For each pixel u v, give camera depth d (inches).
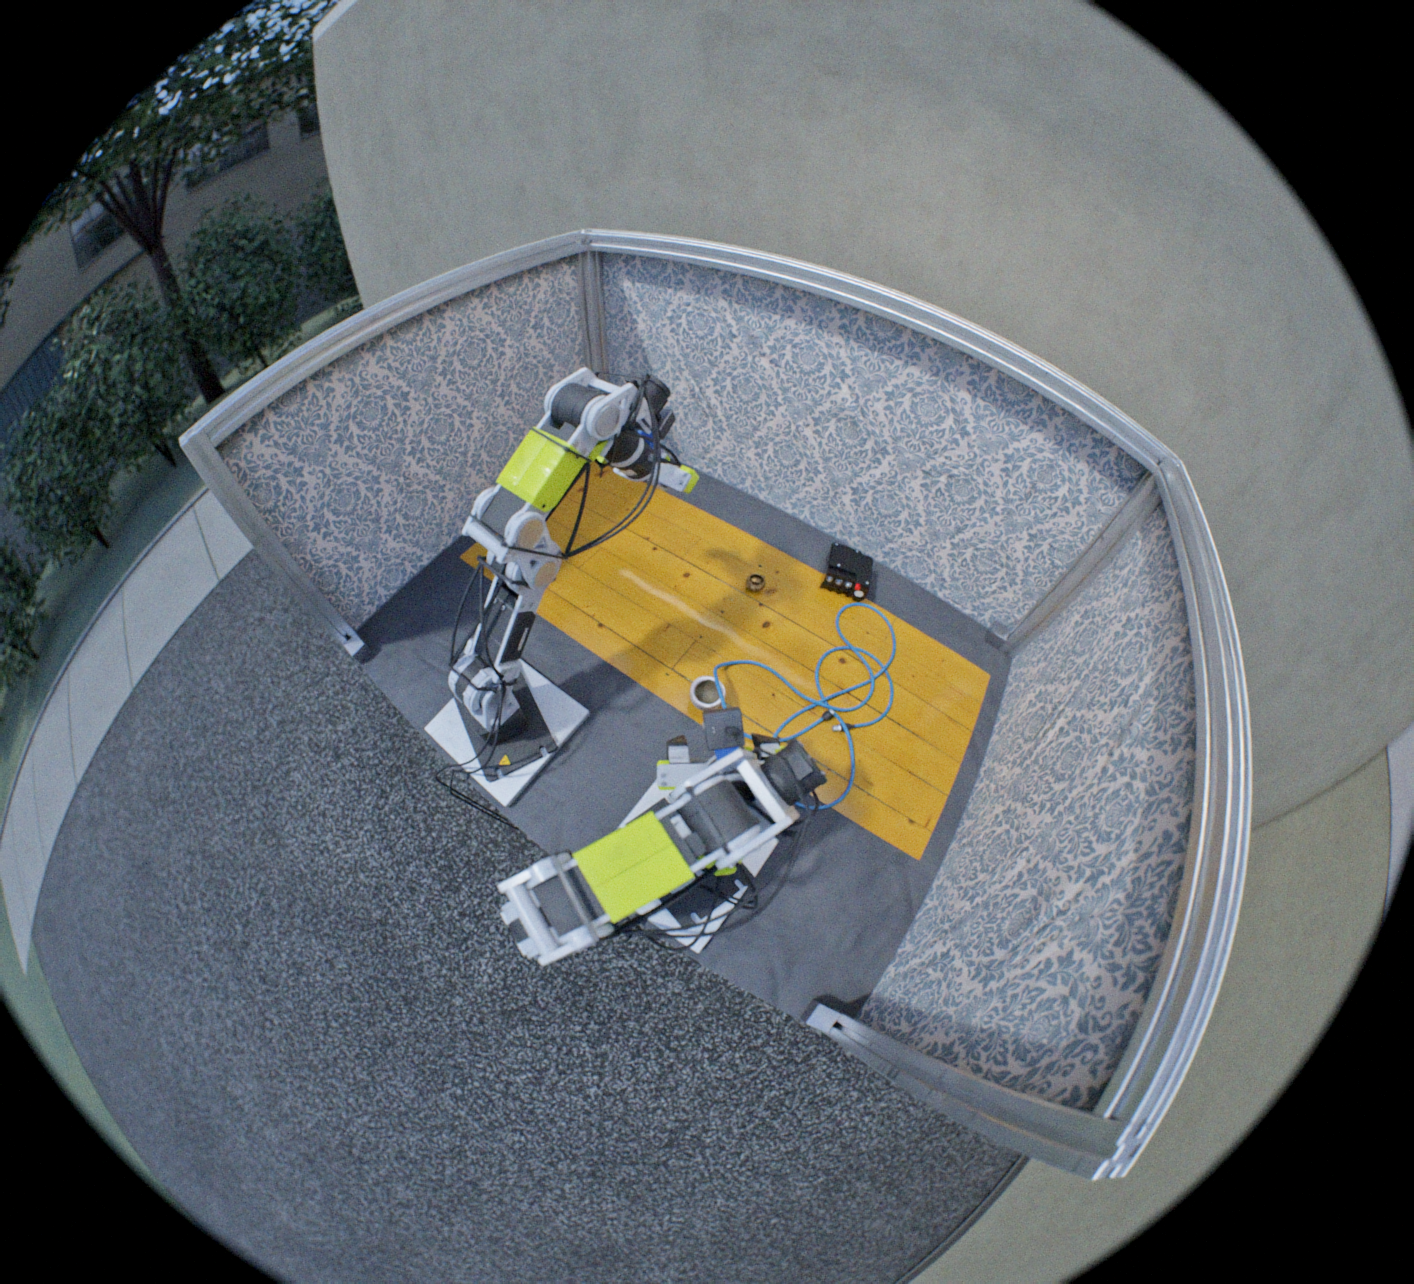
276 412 18.96
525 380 34.56
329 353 18.77
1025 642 31.03
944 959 17.21
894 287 29.37
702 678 29.93
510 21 15.31
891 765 28.65
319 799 56.97
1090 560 22.91
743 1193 29.08
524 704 29.62
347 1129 28.19
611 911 13.13
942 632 34.33
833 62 14.36
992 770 26.20
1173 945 5.05
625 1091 39.04
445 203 43.80
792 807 17.70
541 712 29.74
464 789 59.96
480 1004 44.31
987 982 13.01
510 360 31.99
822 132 20.84
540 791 27.61
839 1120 35.40
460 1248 17.18
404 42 16.59
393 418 26.62
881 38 10.36
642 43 17.47
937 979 16.42
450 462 33.26
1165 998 4.15
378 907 49.73
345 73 20.58
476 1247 18.16
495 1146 32.10
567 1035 43.09
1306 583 13.79
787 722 30.09
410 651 32.56
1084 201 13.25
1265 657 20.96
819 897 24.35
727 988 47.17
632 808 27.26
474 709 24.03
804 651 33.17
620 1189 29.55
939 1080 9.54
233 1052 29.55
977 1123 6.15
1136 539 19.00
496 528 19.27
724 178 28.58
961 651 33.42
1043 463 22.57
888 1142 32.04
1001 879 17.59
